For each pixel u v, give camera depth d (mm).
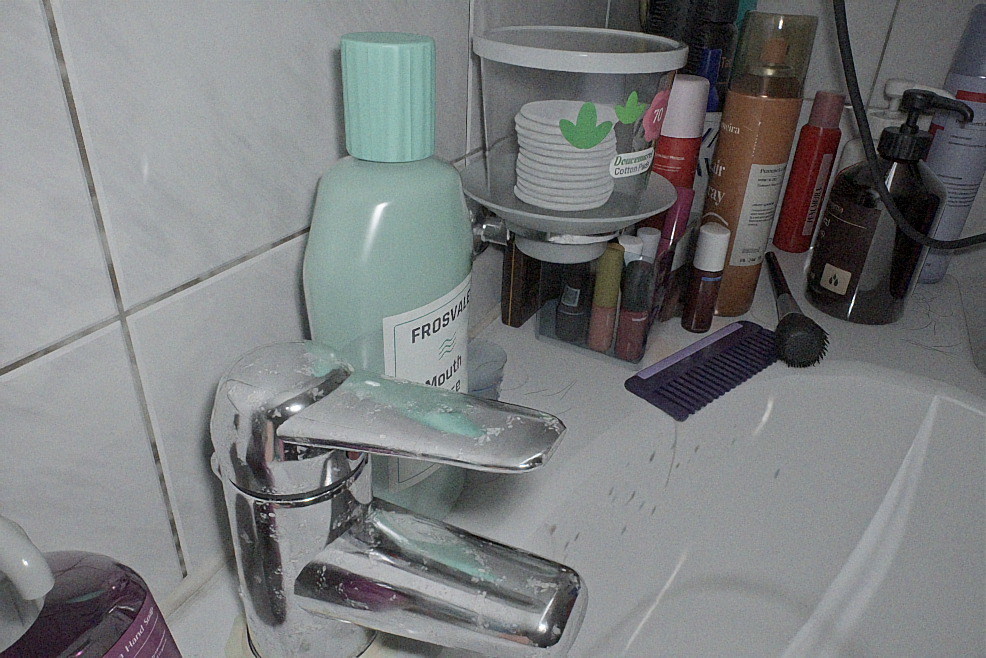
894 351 530
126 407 259
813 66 663
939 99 501
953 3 596
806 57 662
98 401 248
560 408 446
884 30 626
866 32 633
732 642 418
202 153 261
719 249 505
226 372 232
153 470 279
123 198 236
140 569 286
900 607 416
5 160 199
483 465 191
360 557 240
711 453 468
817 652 409
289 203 310
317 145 317
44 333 223
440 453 196
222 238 280
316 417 216
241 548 248
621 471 418
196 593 310
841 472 478
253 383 223
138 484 274
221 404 225
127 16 221
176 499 294
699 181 578
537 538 359
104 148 225
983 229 655
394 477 311
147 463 275
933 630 400
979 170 590
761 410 489
